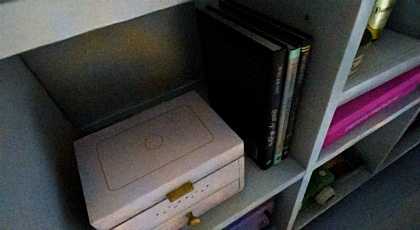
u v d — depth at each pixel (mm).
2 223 149
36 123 281
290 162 359
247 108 307
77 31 99
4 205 159
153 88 516
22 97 279
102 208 224
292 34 234
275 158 345
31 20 89
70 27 97
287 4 243
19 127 234
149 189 233
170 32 460
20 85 291
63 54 391
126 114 479
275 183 337
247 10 292
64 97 433
